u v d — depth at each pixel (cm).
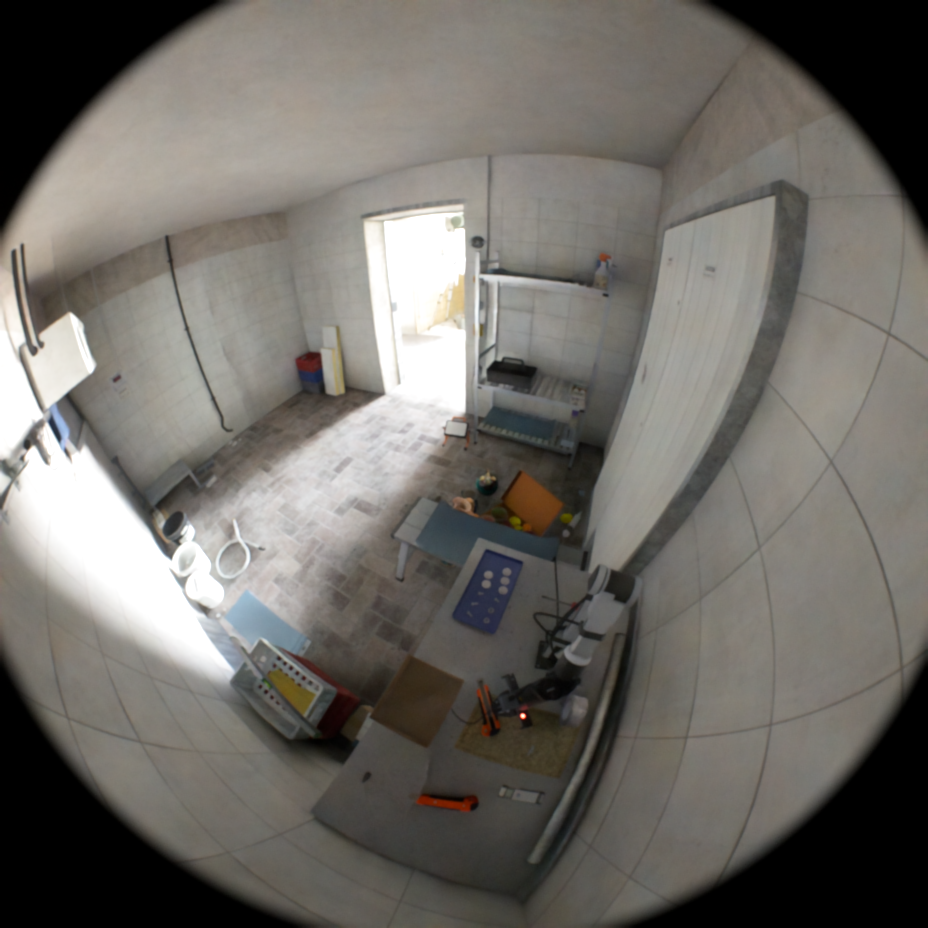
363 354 334.2
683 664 36.9
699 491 57.7
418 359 450.8
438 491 231.7
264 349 302.9
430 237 487.1
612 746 39.5
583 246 174.0
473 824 27.6
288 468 251.8
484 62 38.6
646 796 17.2
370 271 263.3
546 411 277.6
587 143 103.7
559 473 245.9
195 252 168.9
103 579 41.9
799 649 12.6
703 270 58.6
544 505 188.1
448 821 28.4
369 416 320.5
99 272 77.7
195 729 28.7
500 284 221.3
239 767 27.3
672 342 90.4
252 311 267.3
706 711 22.3
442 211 220.1
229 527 191.8
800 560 19.6
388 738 47.8
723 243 42.8
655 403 104.3
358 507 217.5
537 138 110.2
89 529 50.2
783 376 30.8
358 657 128.8
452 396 352.7
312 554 181.4
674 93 28.4
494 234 195.3
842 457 15.3
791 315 26.6
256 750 41.3
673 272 90.6
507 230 189.3
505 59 35.8
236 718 51.6
